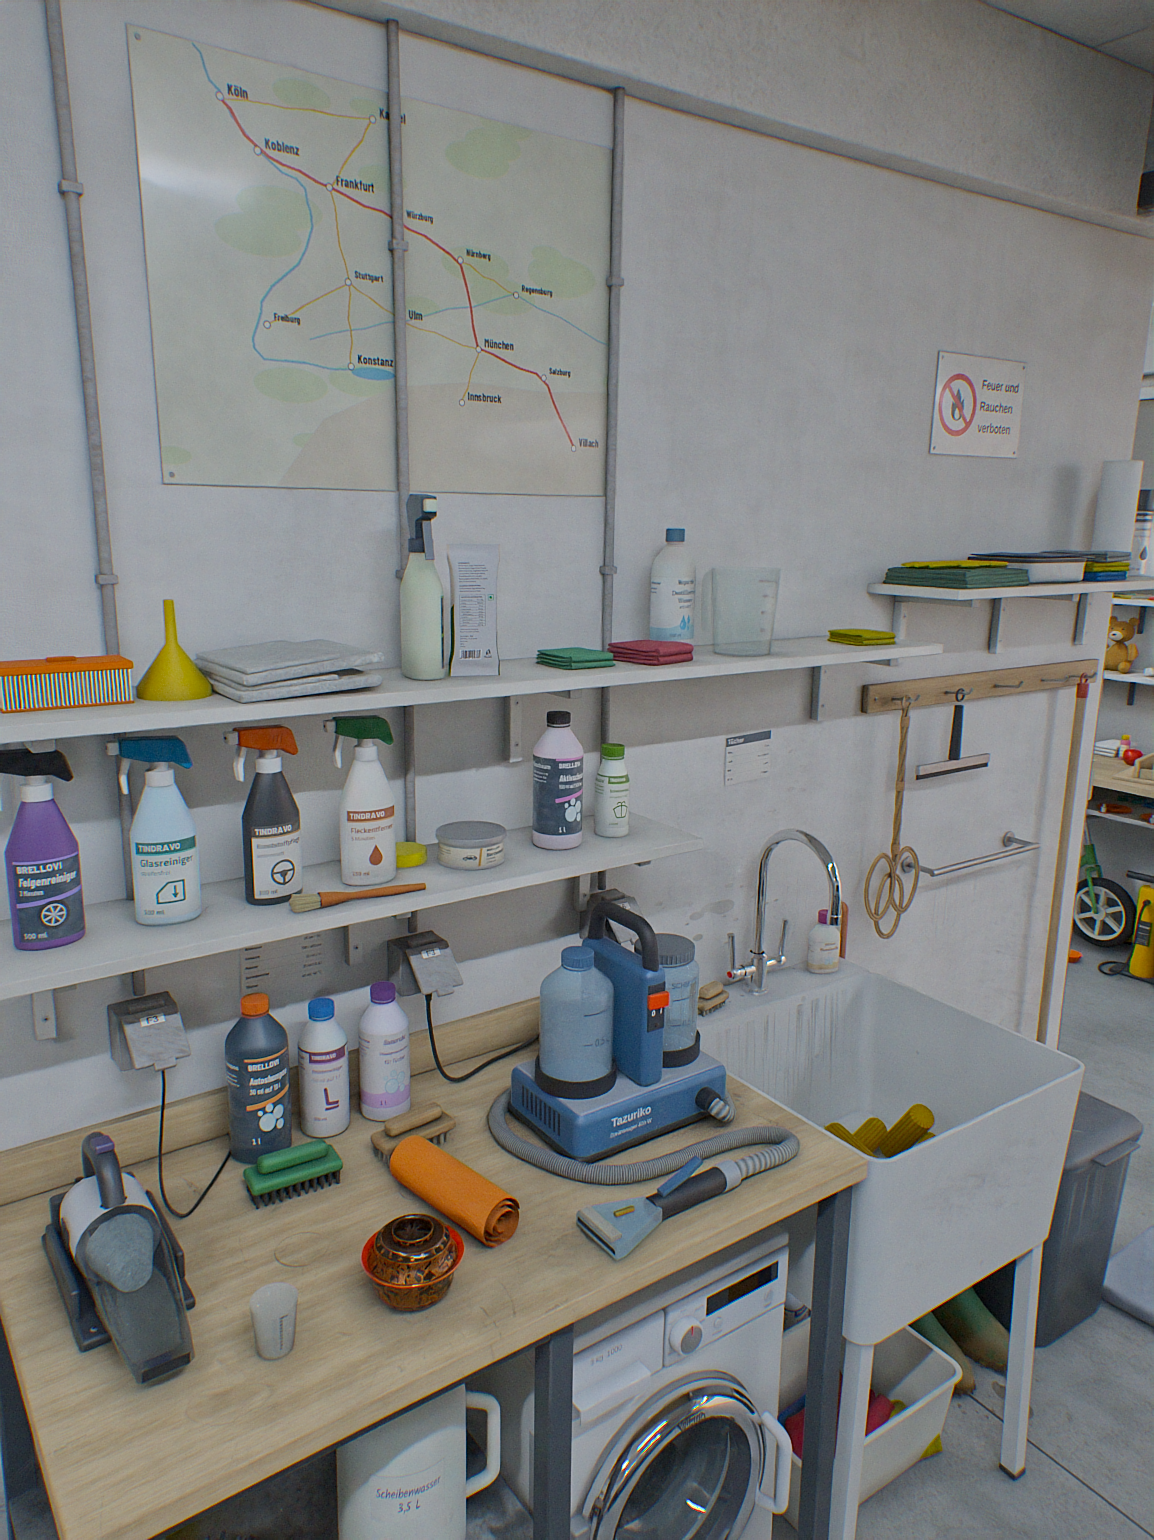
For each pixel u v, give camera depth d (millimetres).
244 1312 1293
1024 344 2402
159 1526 1054
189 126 1379
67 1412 1155
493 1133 1639
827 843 2350
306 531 1562
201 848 1563
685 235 1838
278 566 1549
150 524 1442
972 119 2089
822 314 2048
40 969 1278
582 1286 1342
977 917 2731
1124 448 2698
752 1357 1740
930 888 2595
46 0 1263
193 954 1358
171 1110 1593
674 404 1892
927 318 2212
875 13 1904
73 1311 1257
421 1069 1831
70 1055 1515
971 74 2064
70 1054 1515
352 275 1528
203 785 1547
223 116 1399
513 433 1719
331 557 1591
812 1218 1775
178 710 1296
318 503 1565
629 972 1616
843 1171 1585
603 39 1618
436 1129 1615
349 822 1545
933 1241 1775
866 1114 2352
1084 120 2275
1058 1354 2457
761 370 1990
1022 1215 1932
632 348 1821
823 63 1860
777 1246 1721
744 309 1940
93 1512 1044
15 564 1362
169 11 1348
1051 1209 1991
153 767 1383
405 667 1571
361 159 1506
